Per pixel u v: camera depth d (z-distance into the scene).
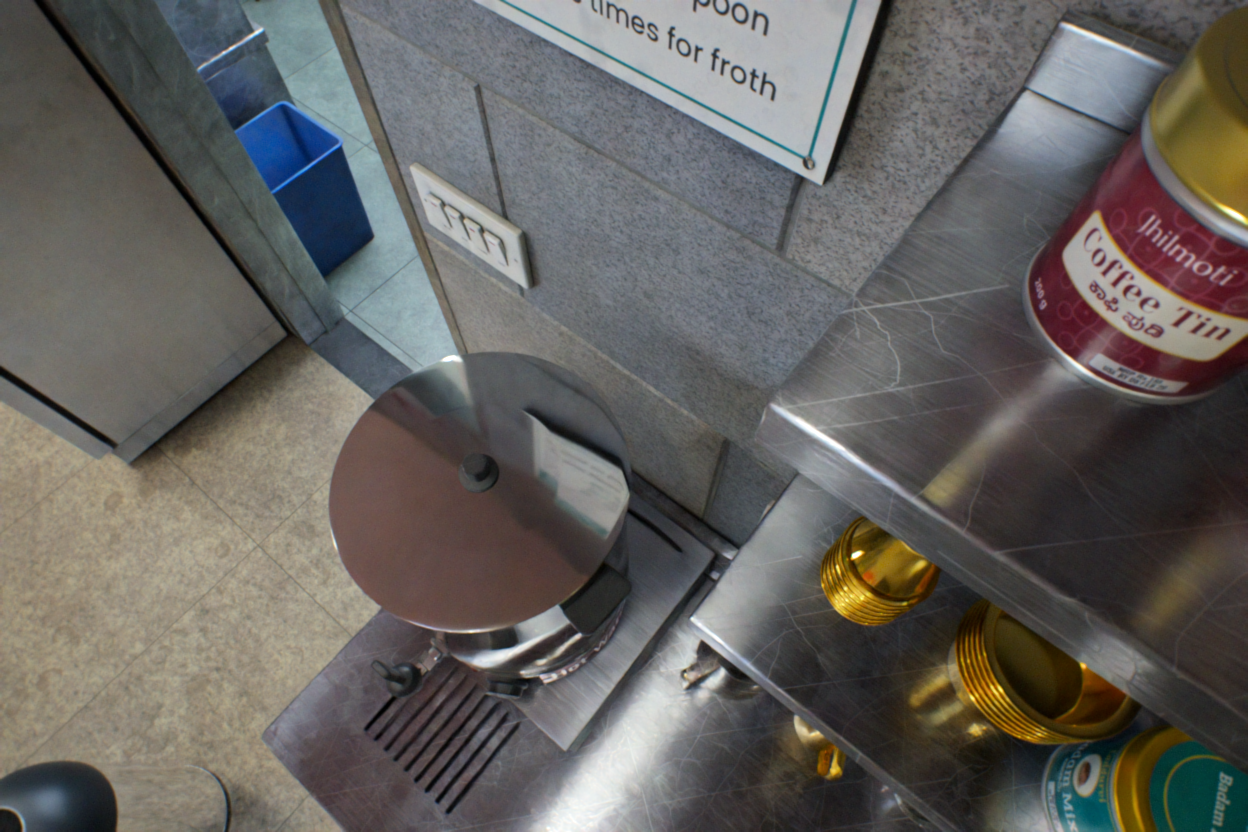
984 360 0.238
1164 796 0.387
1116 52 0.270
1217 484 0.216
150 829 1.353
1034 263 0.249
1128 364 0.219
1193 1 0.259
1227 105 0.165
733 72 0.393
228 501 2.039
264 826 1.658
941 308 0.248
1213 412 0.228
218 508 2.029
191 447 2.121
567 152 0.583
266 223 1.889
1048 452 0.221
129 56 1.424
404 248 2.483
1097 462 0.220
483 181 0.713
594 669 0.883
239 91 2.154
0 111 1.357
